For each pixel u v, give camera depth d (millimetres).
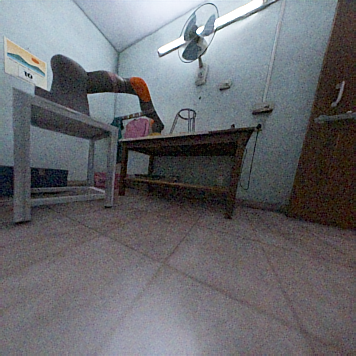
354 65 675
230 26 1114
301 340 183
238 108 1107
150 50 1541
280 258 380
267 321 205
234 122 1126
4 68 986
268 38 989
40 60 1146
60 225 481
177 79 1380
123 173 1139
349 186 686
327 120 725
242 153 672
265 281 287
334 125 711
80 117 558
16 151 426
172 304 220
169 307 214
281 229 621
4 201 720
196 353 161
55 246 353
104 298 221
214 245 424
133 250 363
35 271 265
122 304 213
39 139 1227
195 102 1292
